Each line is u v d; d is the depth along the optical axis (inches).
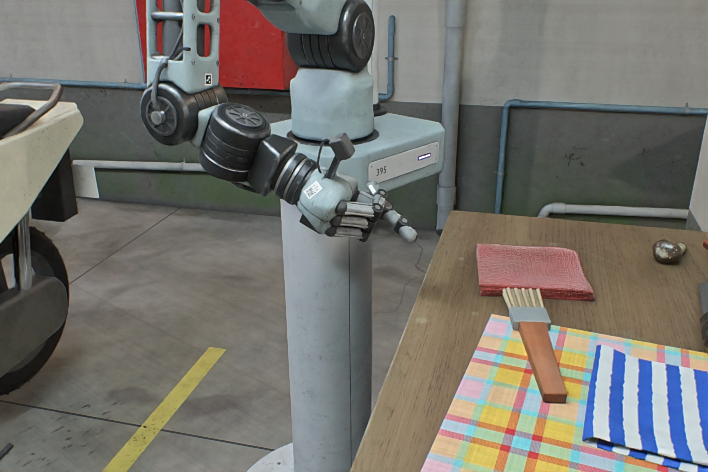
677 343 29.21
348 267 47.89
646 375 26.45
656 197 111.95
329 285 48.01
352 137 44.24
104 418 74.42
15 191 66.67
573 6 104.48
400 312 96.14
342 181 30.55
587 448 22.82
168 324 93.35
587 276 35.33
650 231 41.01
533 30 107.25
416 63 113.90
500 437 23.36
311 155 42.44
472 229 41.46
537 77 109.74
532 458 22.38
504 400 25.30
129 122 132.47
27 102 77.10
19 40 131.97
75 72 131.42
